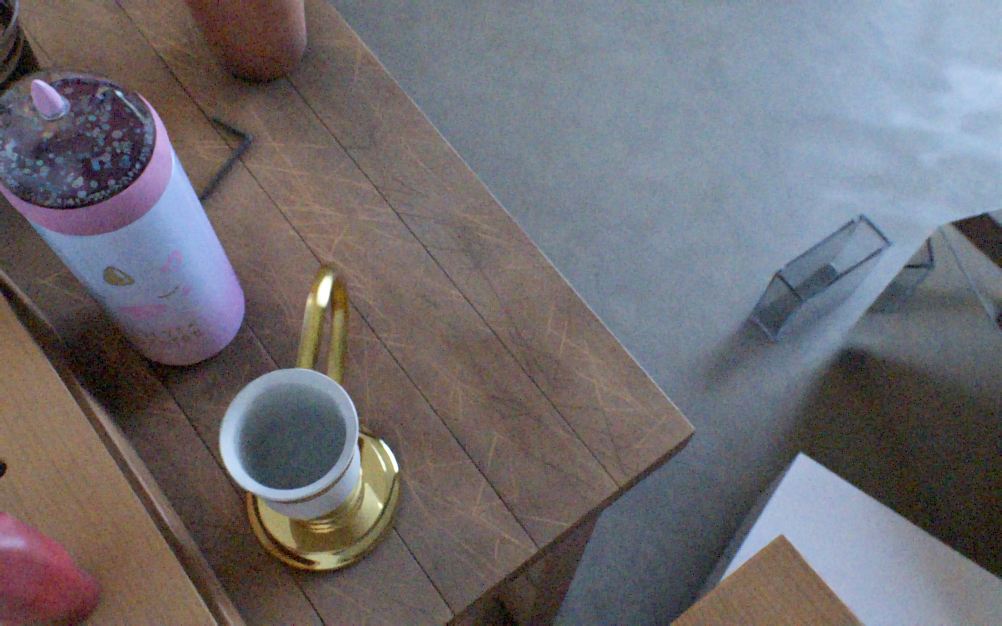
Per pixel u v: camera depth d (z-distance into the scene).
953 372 1.302
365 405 0.631
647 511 1.464
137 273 0.524
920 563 1.243
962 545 1.401
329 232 0.677
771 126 1.712
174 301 0.561
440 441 0.623
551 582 0.969
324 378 0.508
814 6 1.804
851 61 1.761
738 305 1.588
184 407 0.630
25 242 0.672
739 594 0.590
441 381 0.637
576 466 0.617
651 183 1.670
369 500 0.598
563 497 0.610
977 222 1.247
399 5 1.803
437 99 1.730
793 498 1.270
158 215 0.498
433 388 0.635
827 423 1.517
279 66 0.710
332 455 0.570
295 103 0.715
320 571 0.591
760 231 1.637
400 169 0.696
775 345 1.563
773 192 1.665
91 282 0.534
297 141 0.703
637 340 1.565
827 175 1.677
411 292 0.661
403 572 0.593
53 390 0.501
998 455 1.263
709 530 1.455
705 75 1.751
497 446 0.622
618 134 1.706
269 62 0.701
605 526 1.456
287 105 0.714
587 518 0.622
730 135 1.706
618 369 0.641
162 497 0.588
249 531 0.602
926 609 1.223
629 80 1.747
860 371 1.533
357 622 0.582
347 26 0.740
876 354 1.473
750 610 0.587
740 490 1.477
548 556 0.814
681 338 1.566
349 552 0.591
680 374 1.544
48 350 0.580
